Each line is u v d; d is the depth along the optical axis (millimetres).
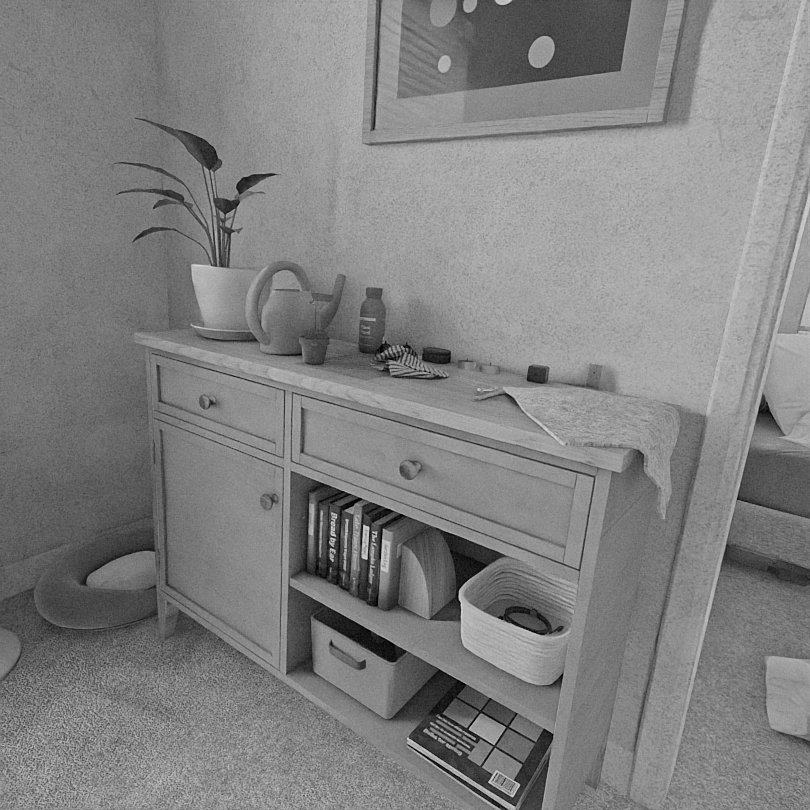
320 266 1392
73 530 1713
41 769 1098
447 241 1171
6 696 1260
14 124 1391
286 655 1157
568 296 1041
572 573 747
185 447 1260
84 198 1547
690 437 960
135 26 1566
